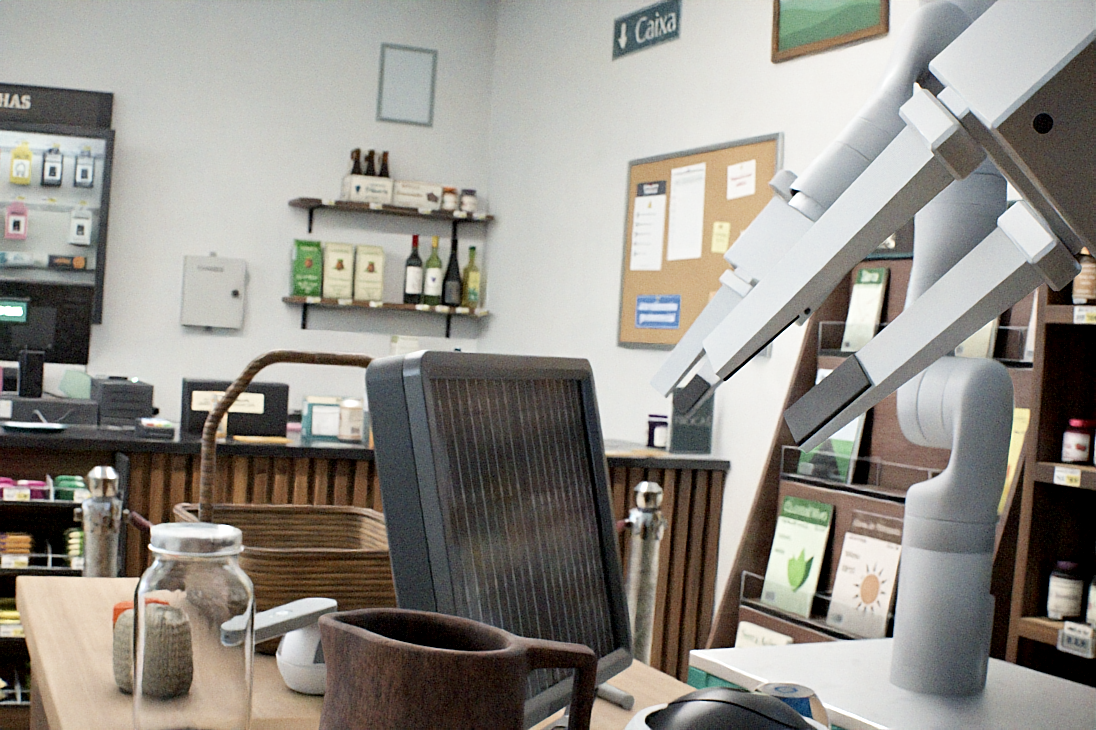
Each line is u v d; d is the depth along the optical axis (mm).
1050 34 381
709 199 4299
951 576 1304
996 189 1302
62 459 3471
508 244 5816
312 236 5798
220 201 5647
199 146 5600
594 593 1216
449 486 981
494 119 6023
